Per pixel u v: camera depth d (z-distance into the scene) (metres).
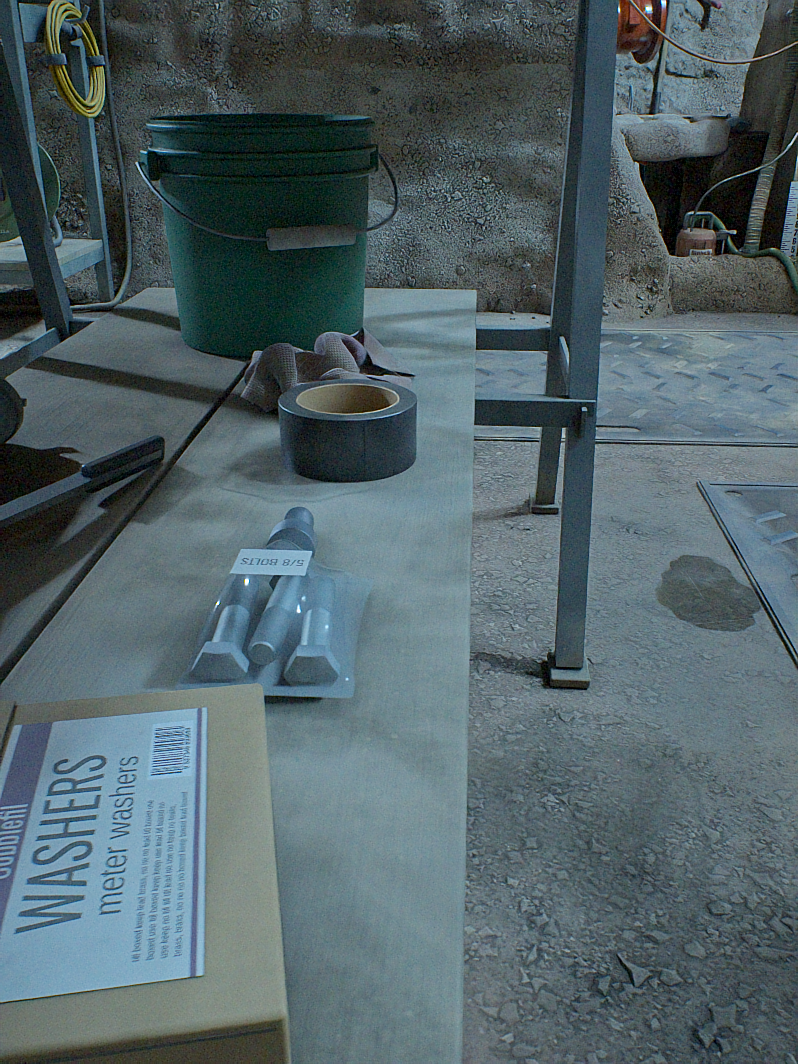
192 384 0.985
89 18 2.675
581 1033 0.708
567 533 1.090
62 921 0.270
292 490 0.731
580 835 0.893
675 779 0.964
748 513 1.536
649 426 1.917
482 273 2.849
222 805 0.313
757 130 3.807
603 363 2.337
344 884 0.376
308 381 0.936
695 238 3.003
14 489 0.735
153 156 1.019
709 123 3.152
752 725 1.044
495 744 1.014
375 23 2.610
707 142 3.147
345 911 0.364
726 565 1.382
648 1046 0.699
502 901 0.821
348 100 2.738
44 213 1.322
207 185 0.995
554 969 0.759
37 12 2.341
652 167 3.905
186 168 0.999
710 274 2.866
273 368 0.888
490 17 2.582
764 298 2.853
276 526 0.610
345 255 1.065
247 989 0.250
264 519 0.685
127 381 0.995
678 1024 0.715
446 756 0.446
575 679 1.099
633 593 1.308
